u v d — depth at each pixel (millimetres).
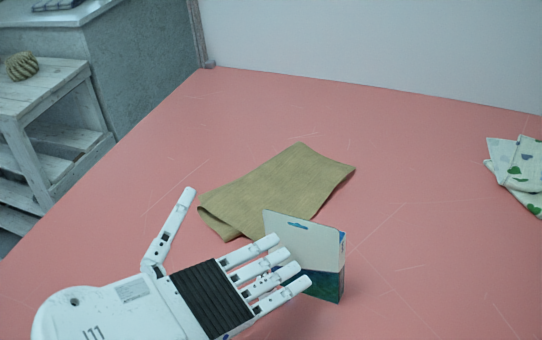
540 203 683
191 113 978
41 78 1249
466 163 782
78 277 657
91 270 666
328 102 965
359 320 570
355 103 955
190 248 687
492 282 590
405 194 736
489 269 607
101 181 827
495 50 834
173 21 1651
